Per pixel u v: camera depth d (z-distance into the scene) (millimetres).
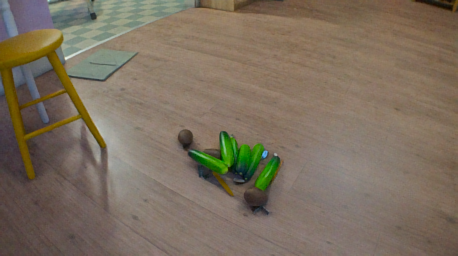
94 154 1088
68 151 1098
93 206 890
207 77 1579
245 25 2301
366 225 836
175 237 814
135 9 2781
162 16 2528
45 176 985
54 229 810
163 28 2256
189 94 1438
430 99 1441
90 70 1637
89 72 1613
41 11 1518
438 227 809
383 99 1425
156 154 1094
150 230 830
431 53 2002
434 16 3016
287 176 1008
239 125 1240
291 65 1710
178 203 914
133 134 1188
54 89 1501
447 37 2382
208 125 1239
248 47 1922
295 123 1253
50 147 1115
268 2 2955
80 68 1667
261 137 1177
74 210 873
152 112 1315
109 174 1006
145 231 826
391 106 1374
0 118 1282
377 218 854
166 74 1610
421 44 2150
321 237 811
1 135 1173
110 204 900
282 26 2301
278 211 890
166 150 1113
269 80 1556
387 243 780
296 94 1445
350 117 1292
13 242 758
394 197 919
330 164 1053
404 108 1362
